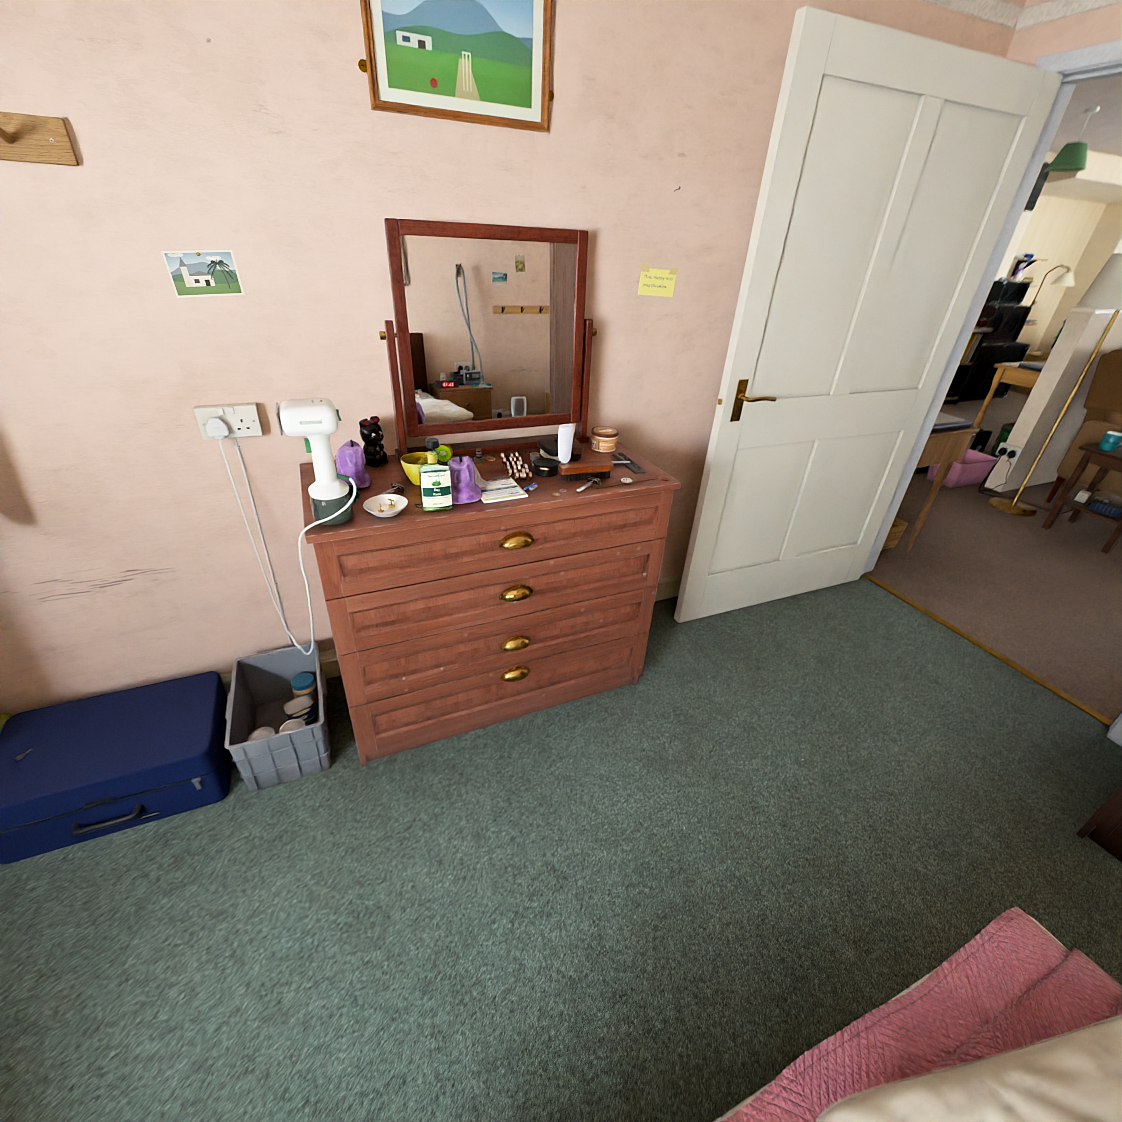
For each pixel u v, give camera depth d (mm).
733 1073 1118
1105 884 1497
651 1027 1177
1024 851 1570
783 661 2240
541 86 1400
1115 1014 739
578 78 1429
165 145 1184
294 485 1650
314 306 1442
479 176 1448
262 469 1591
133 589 1611
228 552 1670
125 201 1201
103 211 1195
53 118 1089
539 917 1356
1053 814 1680
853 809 1661
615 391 1939
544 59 1369
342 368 1544
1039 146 1937
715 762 1787
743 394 1904
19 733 1506
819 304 1869
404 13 1229
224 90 1178
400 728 1678
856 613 2563
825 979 1270
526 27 1329
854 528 2600
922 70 1580
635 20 1416
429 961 1263
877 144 1656
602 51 1421
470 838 1524
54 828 1405
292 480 1641
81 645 1630
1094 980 783
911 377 2230
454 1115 1045
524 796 1645
